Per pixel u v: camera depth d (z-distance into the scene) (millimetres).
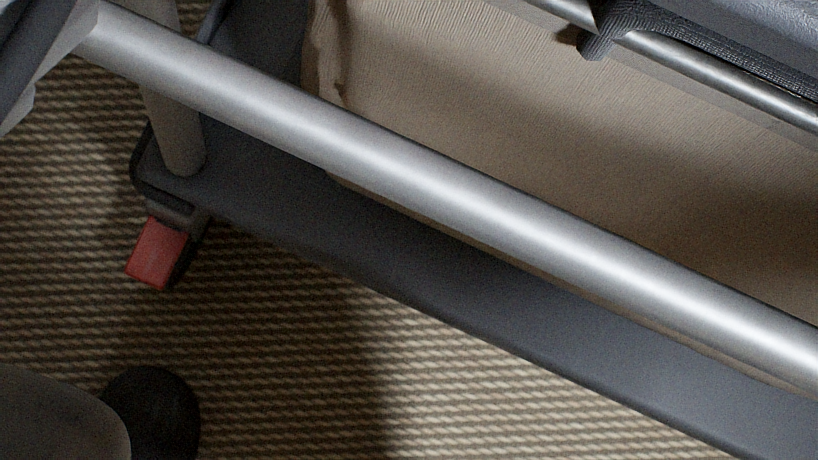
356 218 1110
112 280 1266
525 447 1265
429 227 1112
